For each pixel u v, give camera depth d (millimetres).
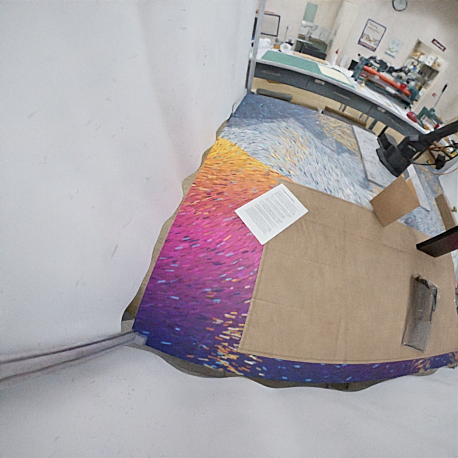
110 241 209
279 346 304
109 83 120
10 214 70
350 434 102
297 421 153
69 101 93
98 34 74
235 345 300
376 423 116
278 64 1088
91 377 122
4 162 56
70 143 114
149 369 212
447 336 303
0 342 56
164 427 108
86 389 99
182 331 301
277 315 332
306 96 2728
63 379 93
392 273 394
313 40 3569
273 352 297
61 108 89
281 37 2480
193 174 1577
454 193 571
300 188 482
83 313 183
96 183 167
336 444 93
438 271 411
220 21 247
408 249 435
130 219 258
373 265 399
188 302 328
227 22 269
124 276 264
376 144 663
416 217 506
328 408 173
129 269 274
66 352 110
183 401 171
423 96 2300
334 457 75
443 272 411
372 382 427
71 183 130
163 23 135
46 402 54
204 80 314
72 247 144
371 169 561
